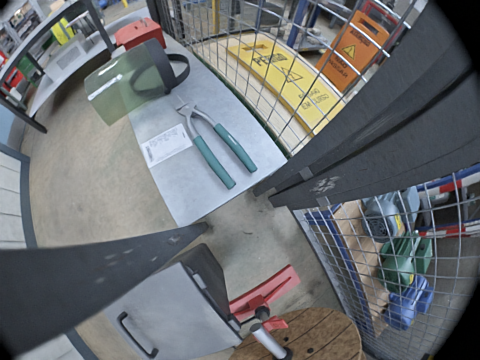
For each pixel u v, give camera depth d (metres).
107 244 0.064
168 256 0.126
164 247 0.131
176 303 0.195
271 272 0.557
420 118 0.058
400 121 0.089
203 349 0.168
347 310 0.378
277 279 0.522
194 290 0.202
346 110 0.120
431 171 0.064
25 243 0.415
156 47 0.280
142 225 0.601
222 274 0.479
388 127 0.109
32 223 0.550
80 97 0.814
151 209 0.619
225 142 0.333
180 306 0.194
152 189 0.641
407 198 0.226
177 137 0.348
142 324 0.178
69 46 0.480
